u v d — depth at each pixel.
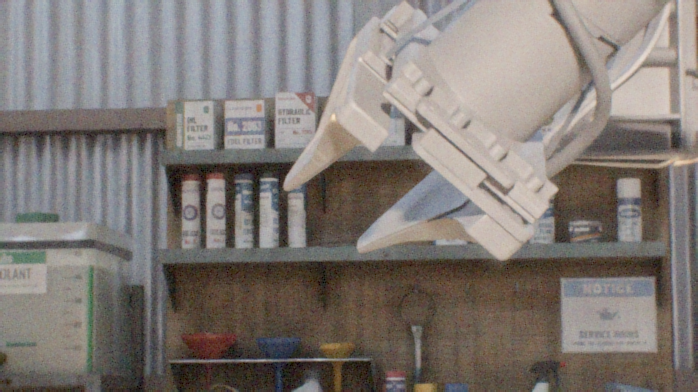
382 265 5.450
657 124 1.168
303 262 5.306
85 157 5.713
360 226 5.467
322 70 5.654
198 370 5.474
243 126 5.384
